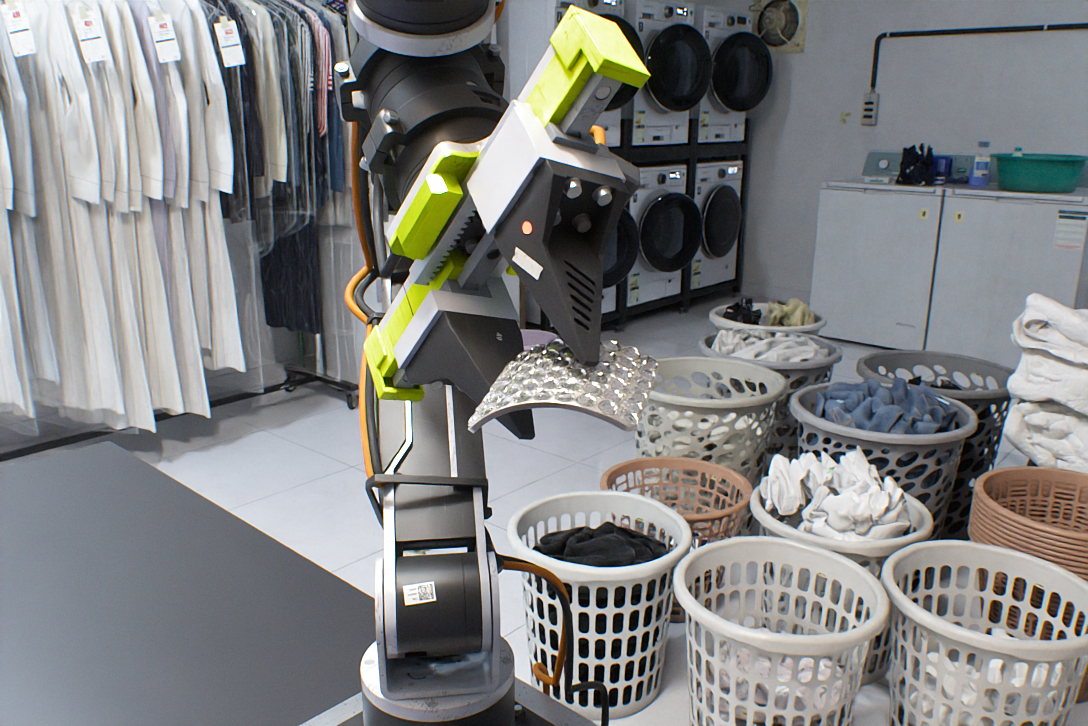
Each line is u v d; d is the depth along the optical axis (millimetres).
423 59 388
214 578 849
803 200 6301
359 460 3523
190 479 3335
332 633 761
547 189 307
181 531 943
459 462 549
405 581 498
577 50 310
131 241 3265
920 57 5605
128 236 3258
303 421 3959
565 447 3668
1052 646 1603
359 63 400
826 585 1951
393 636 492
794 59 6140
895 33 5645
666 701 2093
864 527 2051
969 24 5385
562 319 310
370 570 2683
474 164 343
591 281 321
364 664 550
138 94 3135
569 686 638
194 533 939
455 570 506
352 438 3758
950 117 5560
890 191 4991
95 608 797
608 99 317
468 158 345
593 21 316
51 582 840
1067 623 1995
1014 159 4573
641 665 2055
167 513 985
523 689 661
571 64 313
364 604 806
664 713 2052
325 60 3622
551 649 2003
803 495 2216
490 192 330
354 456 3563
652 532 2536
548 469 3443
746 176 6365
